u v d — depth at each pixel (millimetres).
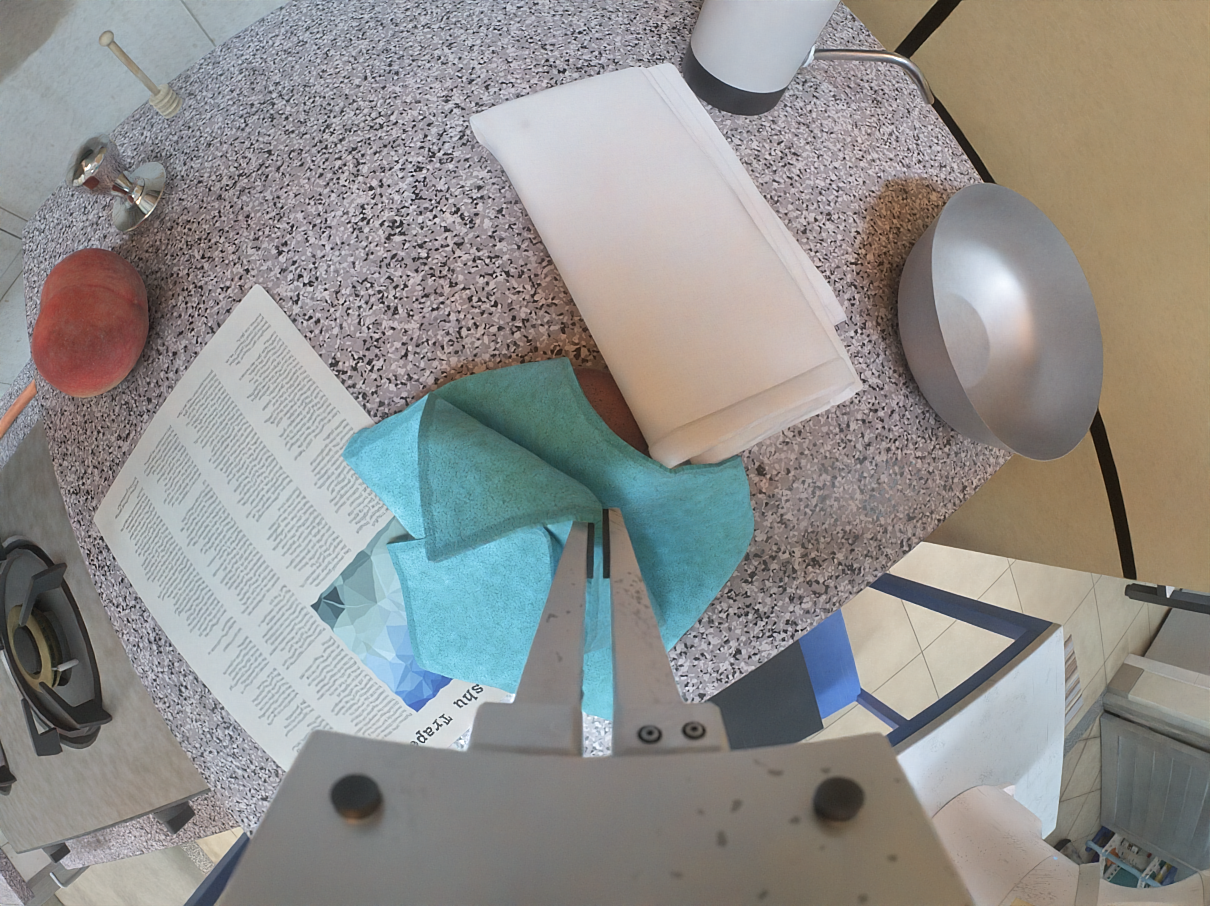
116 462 252
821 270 298
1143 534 323
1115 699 1210
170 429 257
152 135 258
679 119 256
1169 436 265
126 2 163
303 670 260
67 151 230
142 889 906
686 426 204
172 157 261
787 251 250
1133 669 1213
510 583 263
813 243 298
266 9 267
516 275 281
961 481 303
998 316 301
